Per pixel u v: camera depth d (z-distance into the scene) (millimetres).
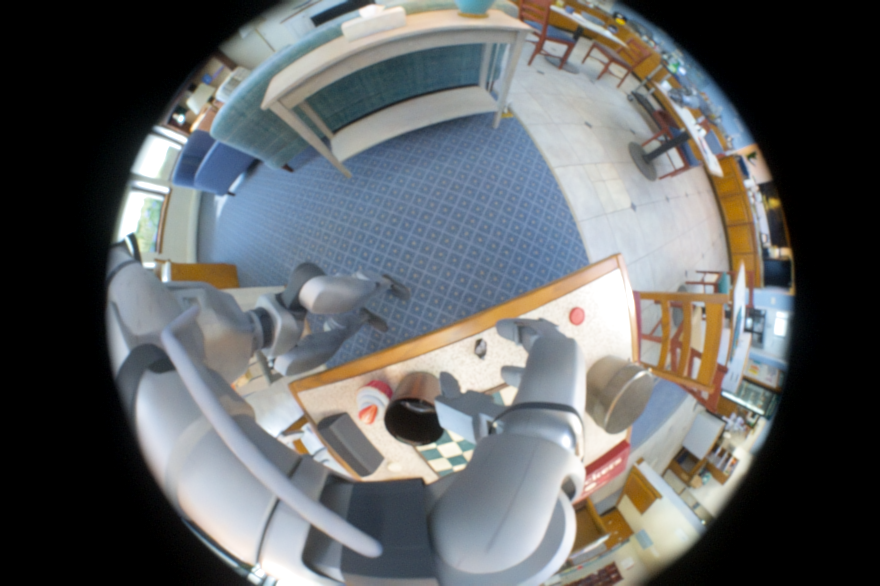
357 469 275
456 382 142
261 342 261
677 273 996
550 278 1031
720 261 930
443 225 1014
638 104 774
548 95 880
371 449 315
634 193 950
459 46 420
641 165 888
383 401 271
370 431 325
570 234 1004
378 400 265
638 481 966
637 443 1176
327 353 522
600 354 304
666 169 883
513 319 190
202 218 993
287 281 1054
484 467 51
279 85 203
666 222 955
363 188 995
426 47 290
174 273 371
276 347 304
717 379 252
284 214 1009
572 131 919
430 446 320
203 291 128
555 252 1016
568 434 60
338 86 485
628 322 297
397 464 327
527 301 296
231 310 182
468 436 106
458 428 112
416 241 1024
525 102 903
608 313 296
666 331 468
